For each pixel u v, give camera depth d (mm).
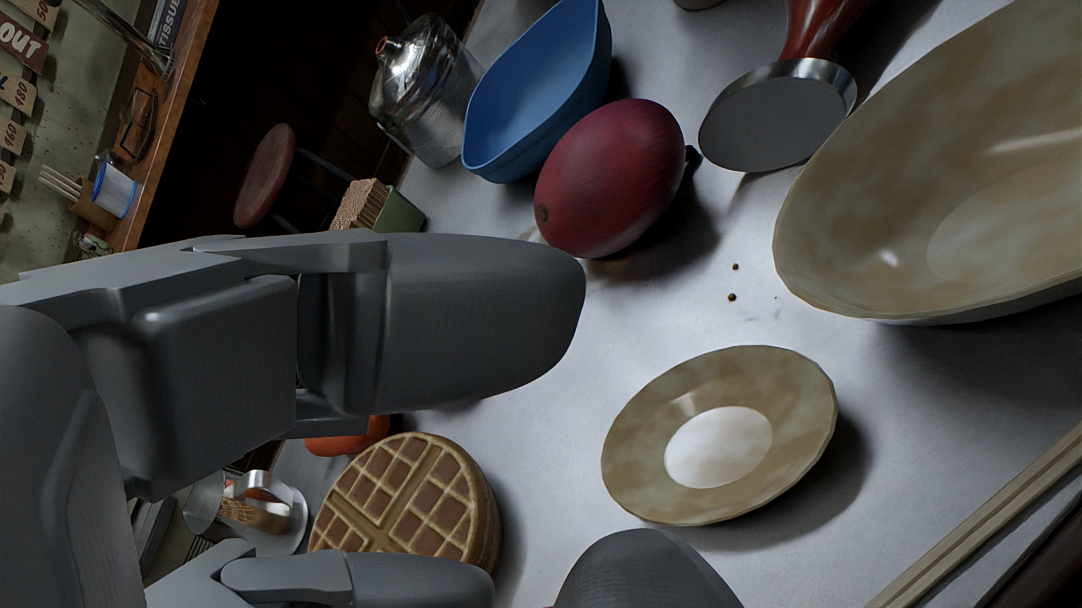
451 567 116
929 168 249
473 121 468
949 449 241
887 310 246
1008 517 223
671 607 59
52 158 1713
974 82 231
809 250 259
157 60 1537
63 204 1772
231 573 114
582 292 81
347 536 483
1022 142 233
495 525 397
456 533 391
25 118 1650
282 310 70
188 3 1567
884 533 251
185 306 62
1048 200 228
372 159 2072
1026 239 230
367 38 1899
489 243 78
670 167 320
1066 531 215
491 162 432
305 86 1889
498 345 80
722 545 297
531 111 461
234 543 123
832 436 272
